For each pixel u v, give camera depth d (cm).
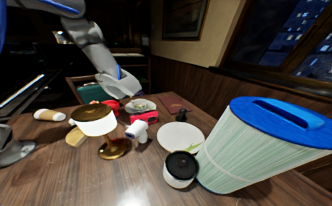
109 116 26.3
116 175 32.0
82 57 499.9
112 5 366.0
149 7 172.8
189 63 132.4
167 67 179.3
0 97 191.4
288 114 14.5
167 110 64.1
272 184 31.6
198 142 42.9
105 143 40.5
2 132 31.9
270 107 16.5
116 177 31.6
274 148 12.8
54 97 202.6
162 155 38.3
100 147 39.0
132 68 195.6
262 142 13.3
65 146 40.0
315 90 55.5
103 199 27.1
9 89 213.9
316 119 12.5
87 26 26.3
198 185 30.6
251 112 15.6
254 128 13.3
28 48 414.0
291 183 32.0
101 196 27.6
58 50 451.8
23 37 392.9
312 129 12.4
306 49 60.2
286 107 14.6
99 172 32.6
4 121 140.5
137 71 203.1
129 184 30.2
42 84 256.3
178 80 163.0
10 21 359.4
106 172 32.7
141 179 31.4
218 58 101.2
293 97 65.1
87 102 91.3
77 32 25.7
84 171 32.7
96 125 24.7
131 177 31.7
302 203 28.0
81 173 32.1
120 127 49.9
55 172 32.1
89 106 27.3
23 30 382.1
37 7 21.9
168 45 161.4
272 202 27.9
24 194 27.3
